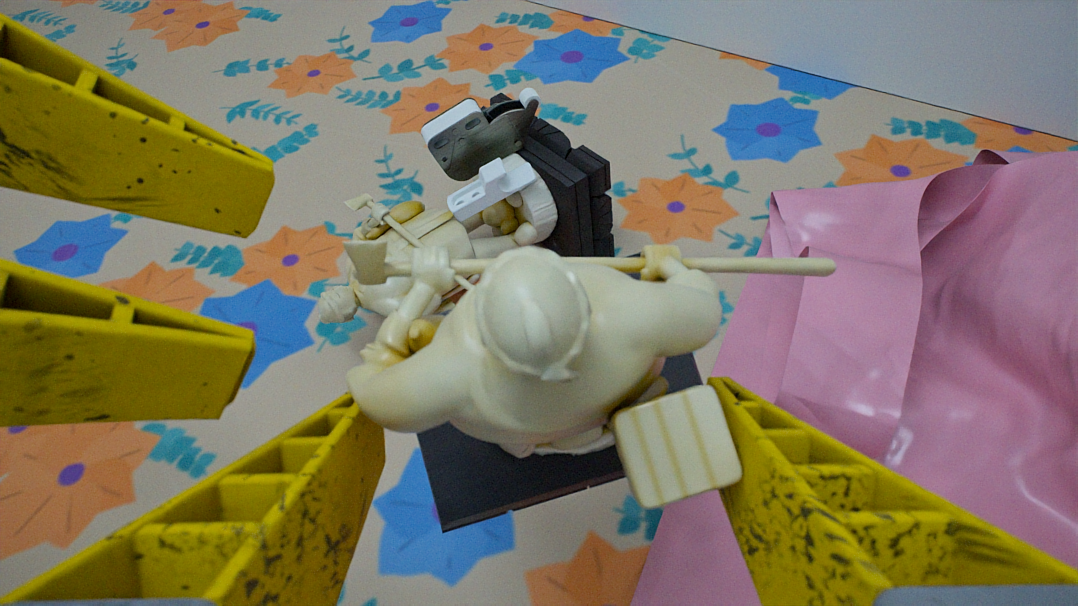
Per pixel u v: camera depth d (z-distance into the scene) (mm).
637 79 495
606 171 348
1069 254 293
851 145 430
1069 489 273
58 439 345
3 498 327
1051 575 78
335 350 365
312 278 399
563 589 278
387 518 304
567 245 374
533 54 527
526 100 348
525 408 114
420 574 287
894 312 287
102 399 107
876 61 450
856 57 456
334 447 115
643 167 435
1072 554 265
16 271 97
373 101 507
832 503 104
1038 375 292
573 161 353
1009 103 421
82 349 99
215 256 418
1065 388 282
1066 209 305
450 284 141
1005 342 303
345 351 364
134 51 584
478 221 384
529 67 517
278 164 470
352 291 341
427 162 457
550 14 562
